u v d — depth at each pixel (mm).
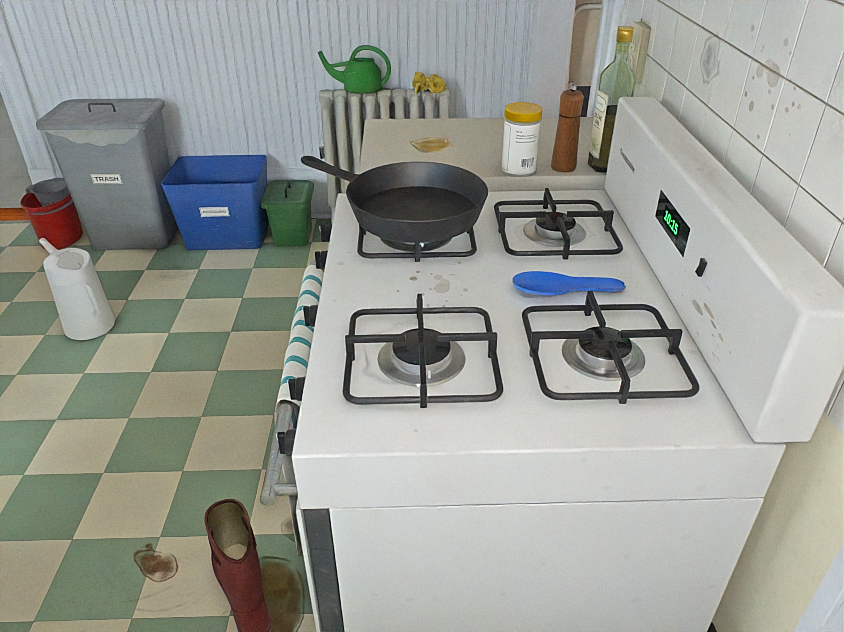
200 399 2226
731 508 907
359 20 2815
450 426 868
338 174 1297
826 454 861
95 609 1618
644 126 1205
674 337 970
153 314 2626
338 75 2800
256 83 2947
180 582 1677
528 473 856
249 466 1987
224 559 1332
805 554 911
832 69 825
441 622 1043
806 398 796
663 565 976
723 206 936
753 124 1015
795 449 930
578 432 859
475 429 863
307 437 852
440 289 1133
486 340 964
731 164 1086
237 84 2946
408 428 865
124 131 2696
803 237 892
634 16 1528
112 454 2027
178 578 1686
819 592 873
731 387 891
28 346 2461
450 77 2957
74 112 2789
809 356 759
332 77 2944
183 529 1806
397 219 1237
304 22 2811
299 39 2848
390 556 945
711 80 1151
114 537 1785
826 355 759
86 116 2748
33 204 3054
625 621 1057
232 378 2313
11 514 1847
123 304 2683
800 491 920
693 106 1224
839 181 816
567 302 1100
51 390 2263
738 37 1056
